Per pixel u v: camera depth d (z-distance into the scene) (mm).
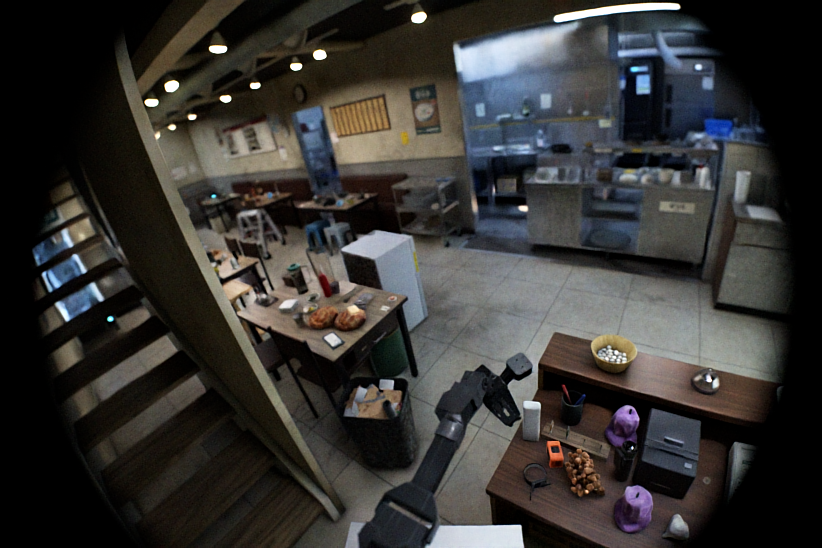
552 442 951
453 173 4299
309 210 5196
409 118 4570
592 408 1070
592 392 1125
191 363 1984
